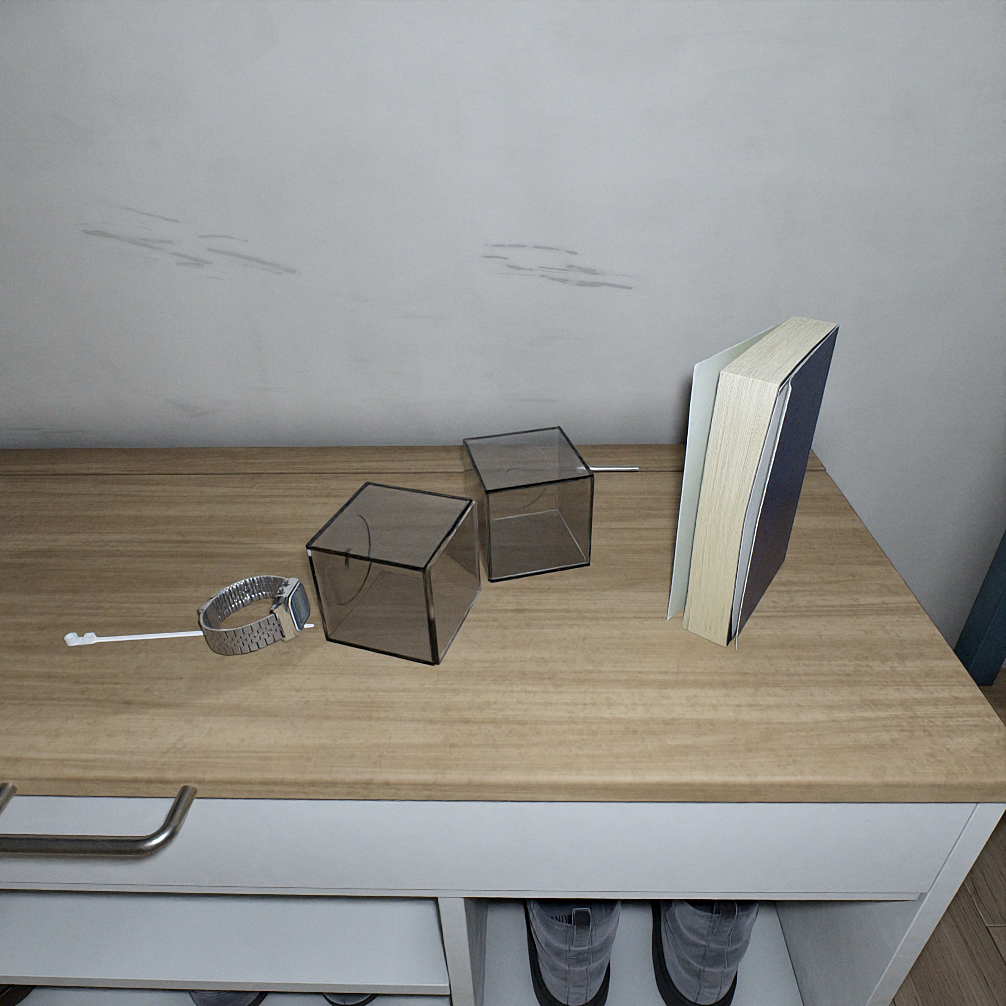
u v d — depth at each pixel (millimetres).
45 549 547
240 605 482
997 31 508
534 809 399
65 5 511
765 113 540
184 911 587
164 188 578
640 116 543
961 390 658
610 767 371
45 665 441
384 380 665
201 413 687
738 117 542
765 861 422
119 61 530
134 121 551
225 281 618
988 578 738
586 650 444
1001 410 667
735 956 578
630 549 533
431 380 664
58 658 446
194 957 556
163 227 594
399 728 395
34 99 544
